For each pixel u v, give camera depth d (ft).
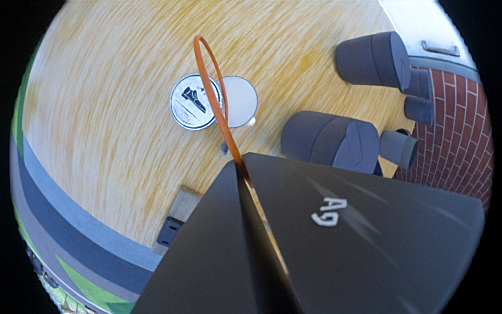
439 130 1.121
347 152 0.377
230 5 0.433
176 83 0.498
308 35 0.570
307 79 0.664
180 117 0.546
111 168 0.549
